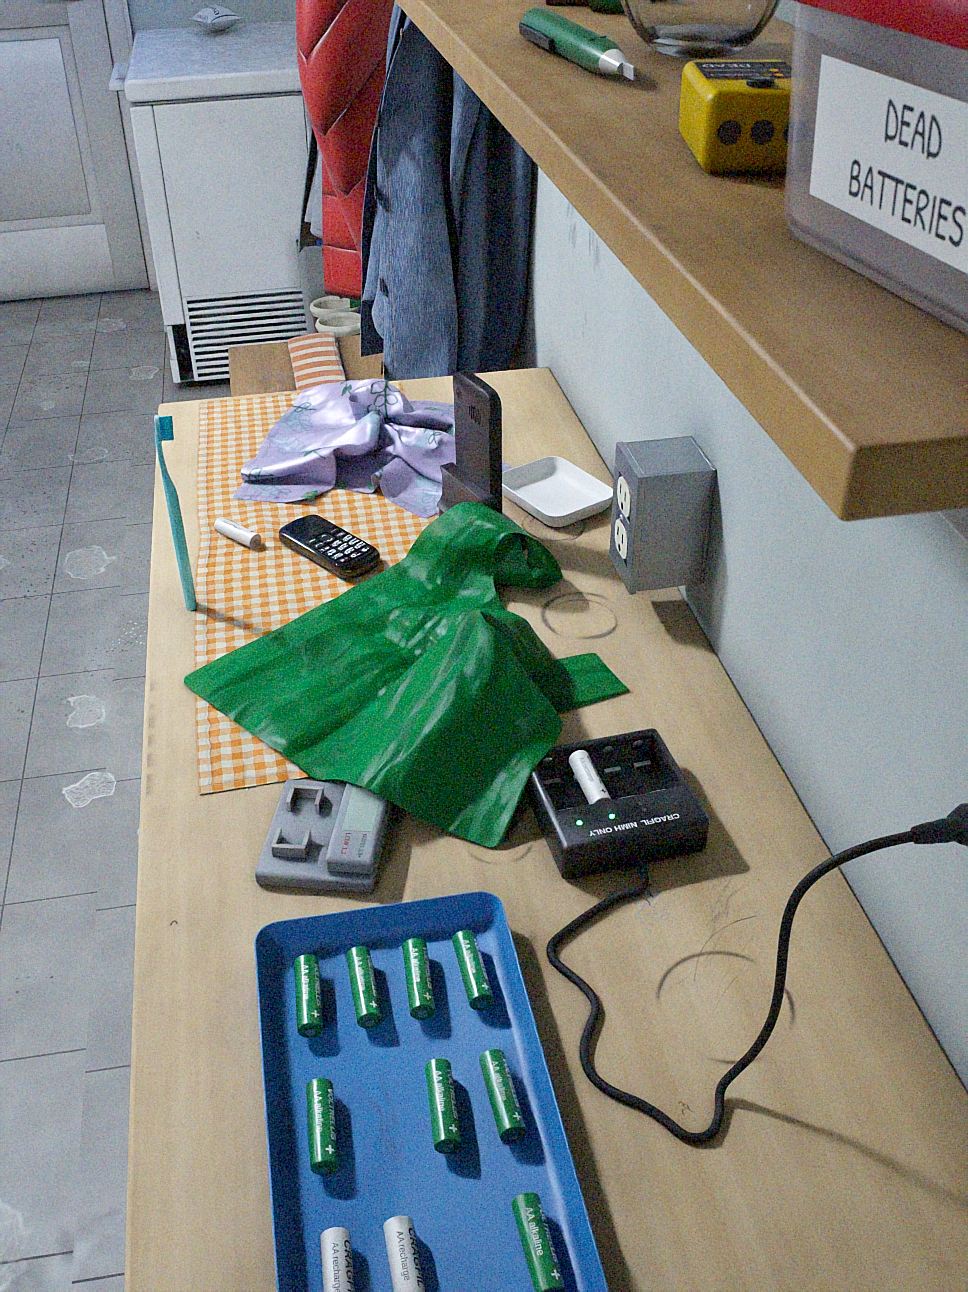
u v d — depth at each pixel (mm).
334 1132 627
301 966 710
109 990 1820
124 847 2059
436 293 1433
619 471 966
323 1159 611
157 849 812
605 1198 610
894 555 670
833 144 350
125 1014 1784
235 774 868
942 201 313
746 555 889
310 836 796
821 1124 641
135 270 4145
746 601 900
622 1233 595
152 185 3168
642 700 930
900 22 305
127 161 3934
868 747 730
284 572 1079
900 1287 569
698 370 939
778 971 599
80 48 3714
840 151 348
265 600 1044
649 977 721
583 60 588
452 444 1220
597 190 445
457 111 1333
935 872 666
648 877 773
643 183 441
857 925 749
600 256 1163
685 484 929
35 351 3784
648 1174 620
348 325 3231
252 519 1148
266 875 778
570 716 916
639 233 404
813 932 746
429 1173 621
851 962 727
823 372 306
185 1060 680
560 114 528
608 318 1163
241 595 1051
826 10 333
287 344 2613
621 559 990
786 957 593
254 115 3114
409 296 1437
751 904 765
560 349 1366
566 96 555
